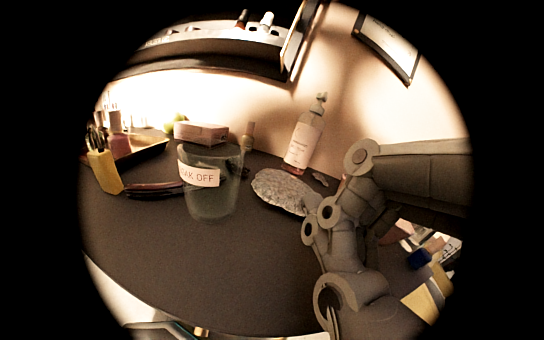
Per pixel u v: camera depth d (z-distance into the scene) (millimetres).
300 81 202
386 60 116
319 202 68
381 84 169
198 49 114
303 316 50
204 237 74
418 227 123
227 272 61
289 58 160
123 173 77
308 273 77
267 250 85
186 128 180
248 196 131
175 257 54
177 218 76
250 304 50
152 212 68
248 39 95
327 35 119
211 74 183
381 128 243
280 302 56
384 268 97
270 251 85
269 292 59
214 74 184
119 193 60
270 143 301
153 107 206
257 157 253
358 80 179
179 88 191
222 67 167
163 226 65
